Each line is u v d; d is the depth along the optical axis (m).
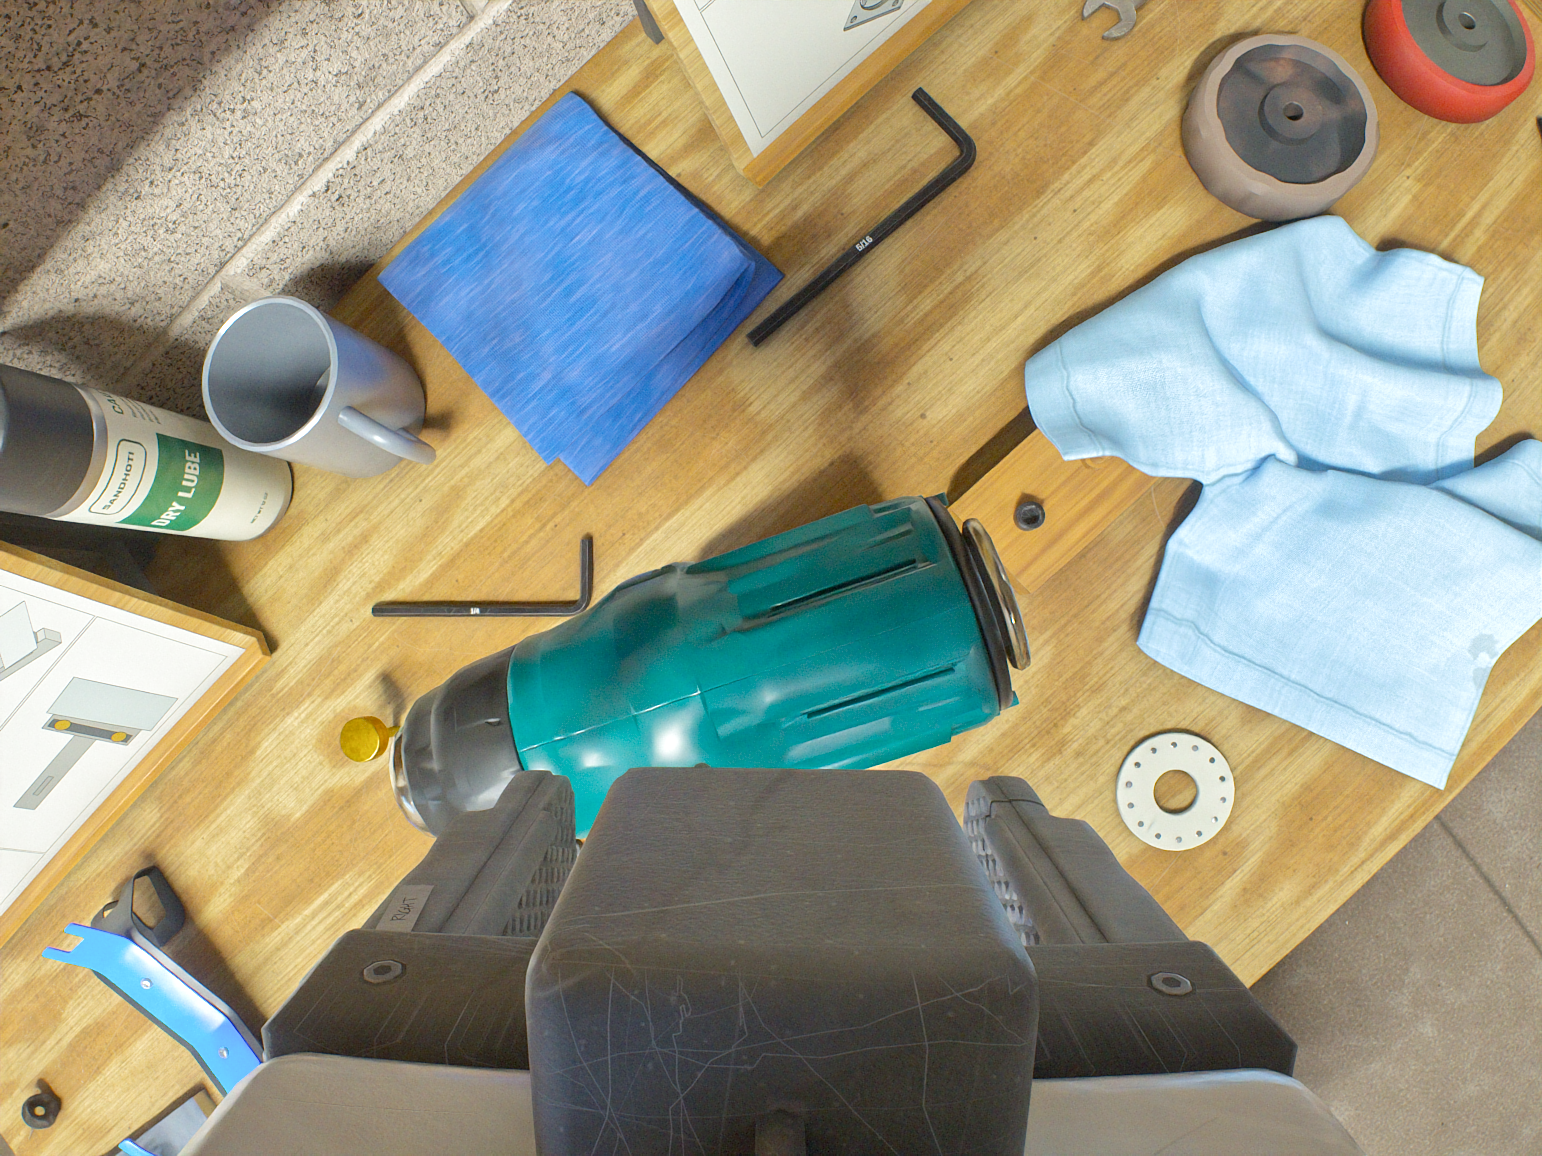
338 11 0.385
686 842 0.067
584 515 0.504
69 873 0.546
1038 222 0.474
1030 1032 0.050
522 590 0.507
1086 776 0.456
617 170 0.501
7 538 0.439
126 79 0.336
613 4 0.510
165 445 0.424
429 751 0.230
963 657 0.206
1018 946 0.053
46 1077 0.544
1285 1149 0.058
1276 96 0.426
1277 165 0.431
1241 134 0.435
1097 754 0.456
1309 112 0.423
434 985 0.083
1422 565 0.409
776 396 0.491
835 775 0.081
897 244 0.485
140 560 0.544
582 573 0.495
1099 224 0.469
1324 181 0.421
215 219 0.431
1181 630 0.437
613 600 0.232
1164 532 0.457
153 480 0.417
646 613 0.221
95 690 0.470
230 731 0.531
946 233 0.482
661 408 0.500
